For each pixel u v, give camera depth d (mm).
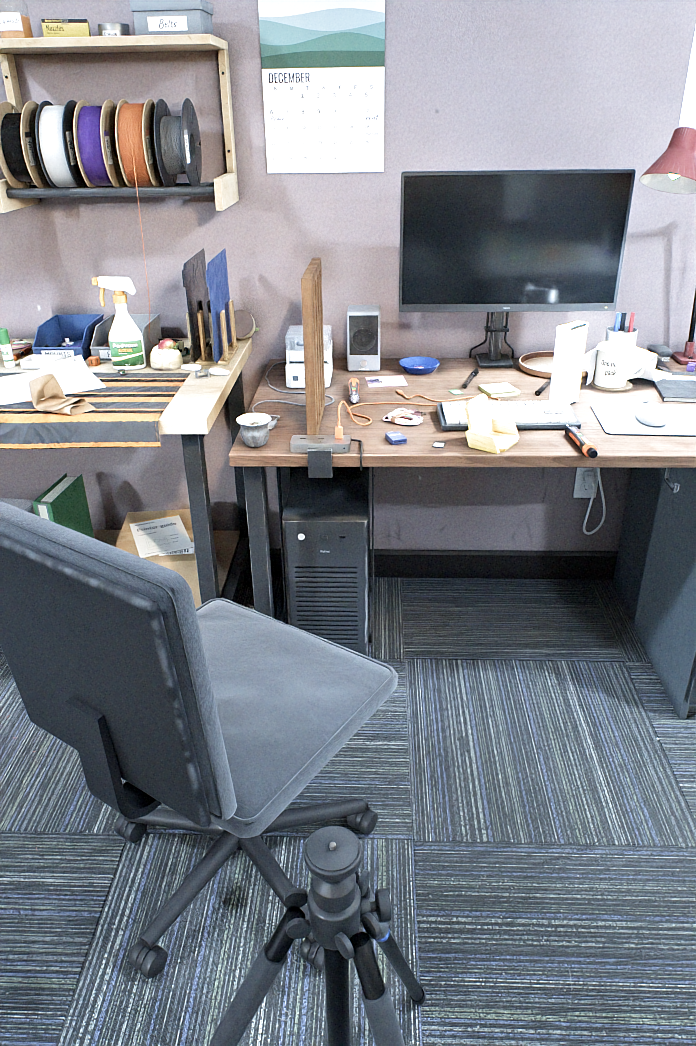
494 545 2497
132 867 1588
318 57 1880
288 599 1888
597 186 1803
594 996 1345
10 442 1649
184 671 953
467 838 1639
